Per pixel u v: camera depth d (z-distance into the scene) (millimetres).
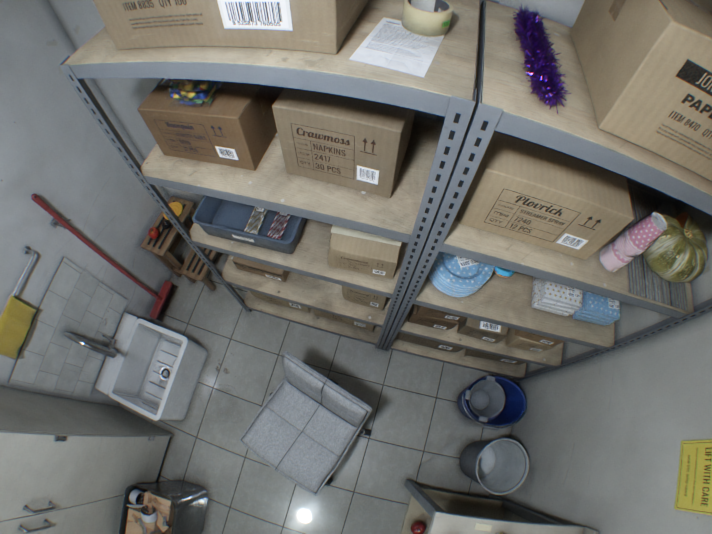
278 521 1657
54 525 854
